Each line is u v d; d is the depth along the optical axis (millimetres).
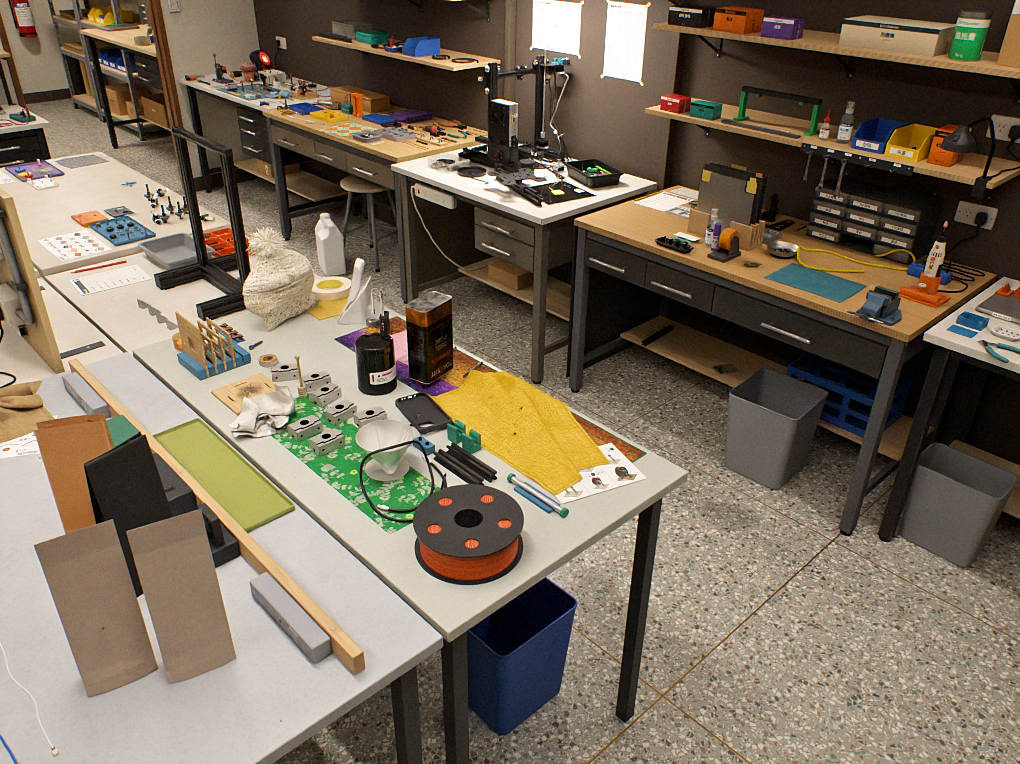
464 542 1429
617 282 3472
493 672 1930
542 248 3230
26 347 2200
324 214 4513
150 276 2616
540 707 2128
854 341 2461
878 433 2508
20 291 1966
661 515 2805
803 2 2873
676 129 3434
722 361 3394
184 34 5340
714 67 3209
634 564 1853
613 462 1743
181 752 1146
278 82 5134
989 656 2295
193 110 5484
